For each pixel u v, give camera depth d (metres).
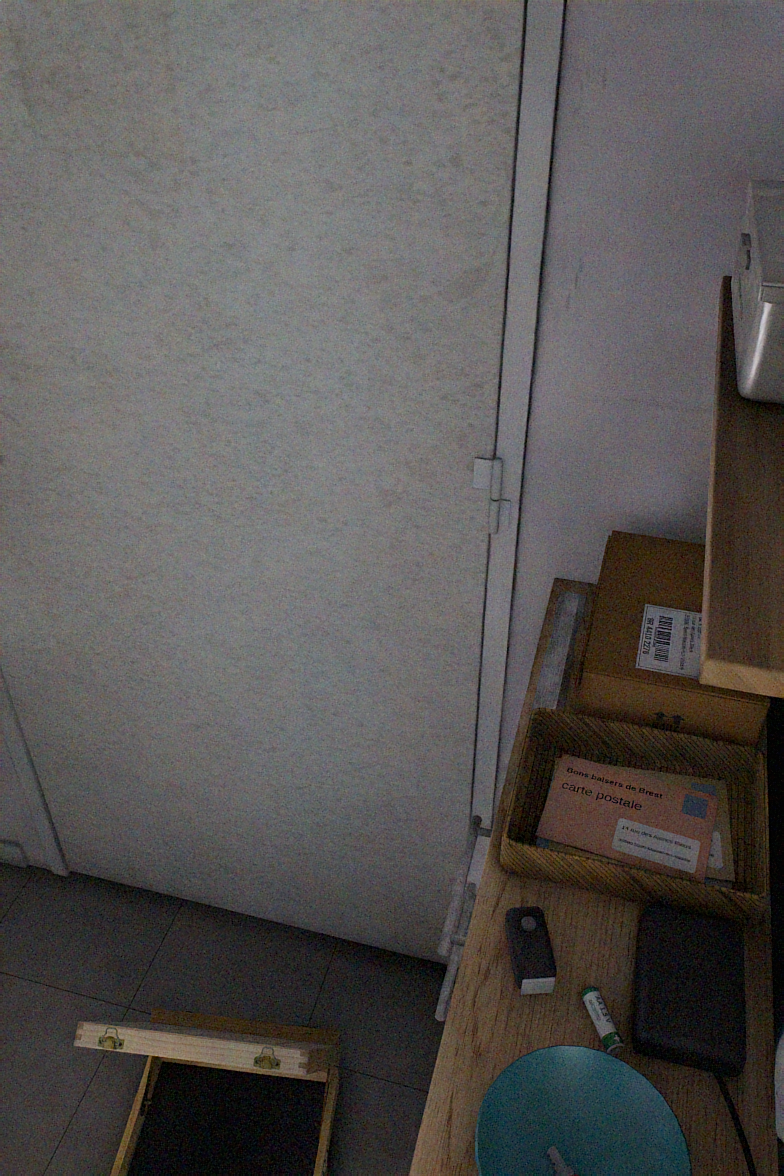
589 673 0.950
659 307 1.027
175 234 1.129
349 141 1.013
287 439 1.256
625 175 0.960
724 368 0.763
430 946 1.862
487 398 1.145
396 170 1.018
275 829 1.773
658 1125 0.692
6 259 1.211
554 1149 0.693
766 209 0.778
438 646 1.399
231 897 1.951
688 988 0.761
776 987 0.837
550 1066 0.723
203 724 1.649
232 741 1.655
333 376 1.183
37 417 1.348
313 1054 1.396
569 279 1.035
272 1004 1.842
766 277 0.669
